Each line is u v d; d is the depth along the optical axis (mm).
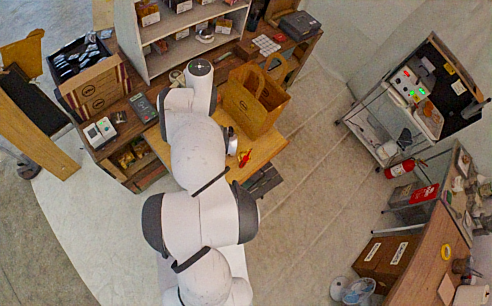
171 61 994
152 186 1549
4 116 770
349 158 1994
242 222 358
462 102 1273
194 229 340
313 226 1686
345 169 1941
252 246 1541
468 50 1104
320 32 1412
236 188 381
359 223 1777
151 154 1228
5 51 591
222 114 1028
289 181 1782
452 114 1387
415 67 1294
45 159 1154
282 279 1491
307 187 1795
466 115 1089
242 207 367
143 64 839
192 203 356
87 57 919
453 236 1128
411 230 1844
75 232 1299
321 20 2101
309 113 2077
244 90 814
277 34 1269
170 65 985
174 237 338
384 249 1462
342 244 1678
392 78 1409
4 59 616
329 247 1648
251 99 816
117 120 863
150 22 787
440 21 1188
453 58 1117
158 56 991
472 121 1044
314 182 1823
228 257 906
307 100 2134
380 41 1769
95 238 1324
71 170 1402
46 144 1102
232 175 934
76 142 1525
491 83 1088
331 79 2336
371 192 1916
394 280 1210
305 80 2232
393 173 1914
